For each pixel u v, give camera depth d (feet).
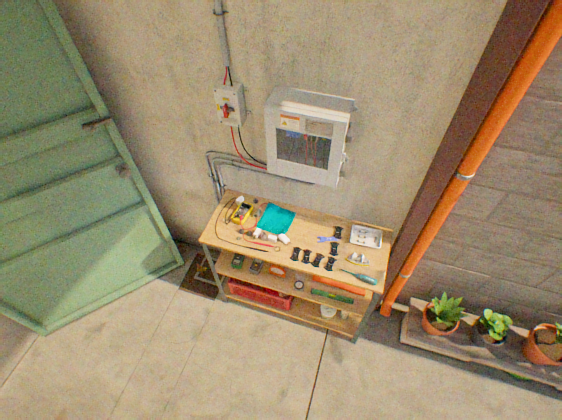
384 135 4.293
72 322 7.463
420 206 4.609
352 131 4.400
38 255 5.767
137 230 6.789
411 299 6.868
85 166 5.246
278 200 6.049
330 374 6.757
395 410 6.371
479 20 3.040
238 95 4.305
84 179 5.257
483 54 3.104
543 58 2.889
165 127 5.491
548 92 3.321
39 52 3.958
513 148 3.890
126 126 5.787
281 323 7.376
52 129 4.503
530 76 3.019
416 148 4.292
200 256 8.414
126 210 6.227
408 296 7.229
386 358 6.917
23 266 5.899
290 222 5.736
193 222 7.697
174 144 5.754
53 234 5.781
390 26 3.305
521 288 5.808
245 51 4.000
